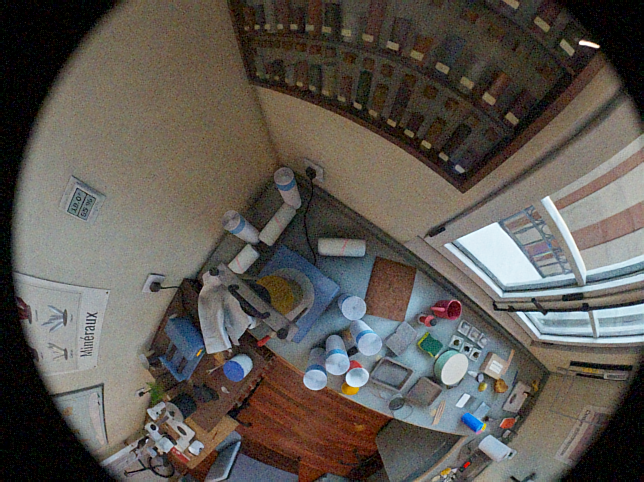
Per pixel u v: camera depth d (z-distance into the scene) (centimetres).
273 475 67.0
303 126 45.8
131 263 32.5
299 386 132.5
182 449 38.2
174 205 41.2
